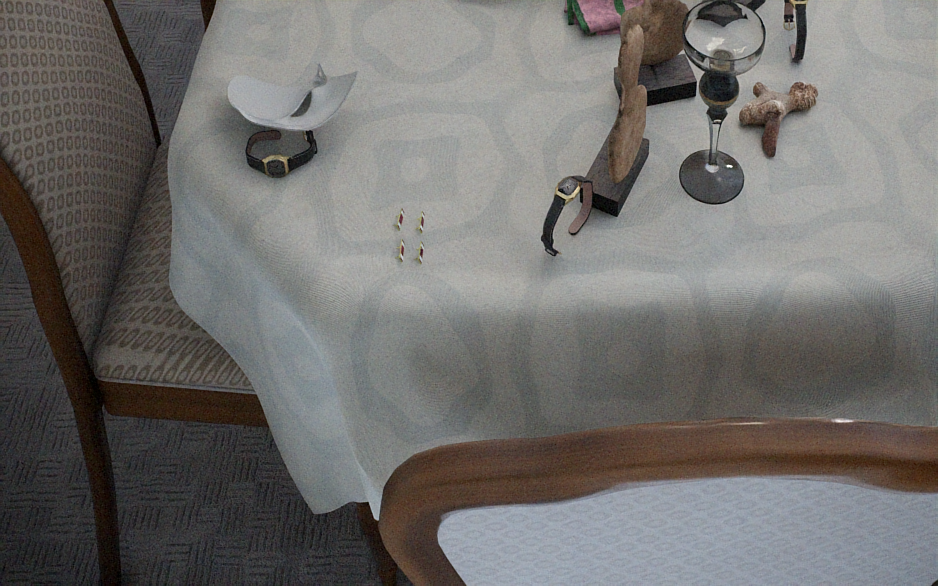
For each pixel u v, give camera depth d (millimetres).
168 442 2071
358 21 1537
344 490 1463
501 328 1208
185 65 2776
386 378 1226
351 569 1907
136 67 1791
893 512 806
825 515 806
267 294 1297
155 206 1755
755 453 697
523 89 1443
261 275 1270
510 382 1248
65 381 1569
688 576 883
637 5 1504
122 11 2921
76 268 1535
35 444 2069
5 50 1405
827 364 1247
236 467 2036
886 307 1209
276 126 1319
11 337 2230
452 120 1405
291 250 1252
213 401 1608
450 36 1514
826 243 1267
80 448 2063
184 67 2771
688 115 1409
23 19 1450
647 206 1307
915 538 844
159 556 1923
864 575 894
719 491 767
